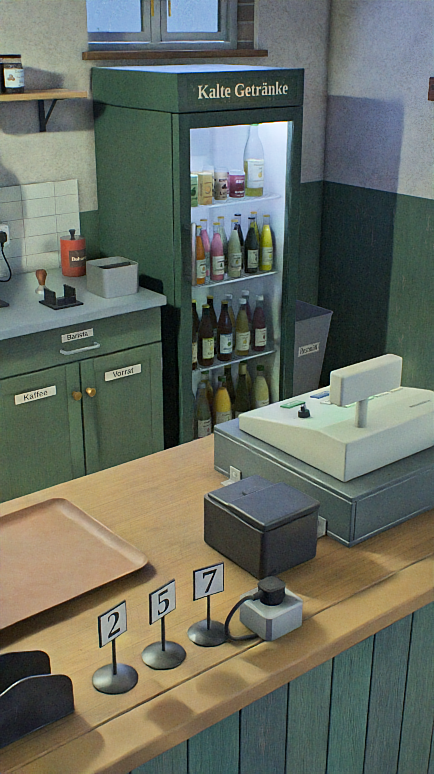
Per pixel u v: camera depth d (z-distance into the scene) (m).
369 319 4.595
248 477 1.744
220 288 4.222
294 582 1.608
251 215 3.596
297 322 4.270
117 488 1.936
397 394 1.942
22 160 3.575
